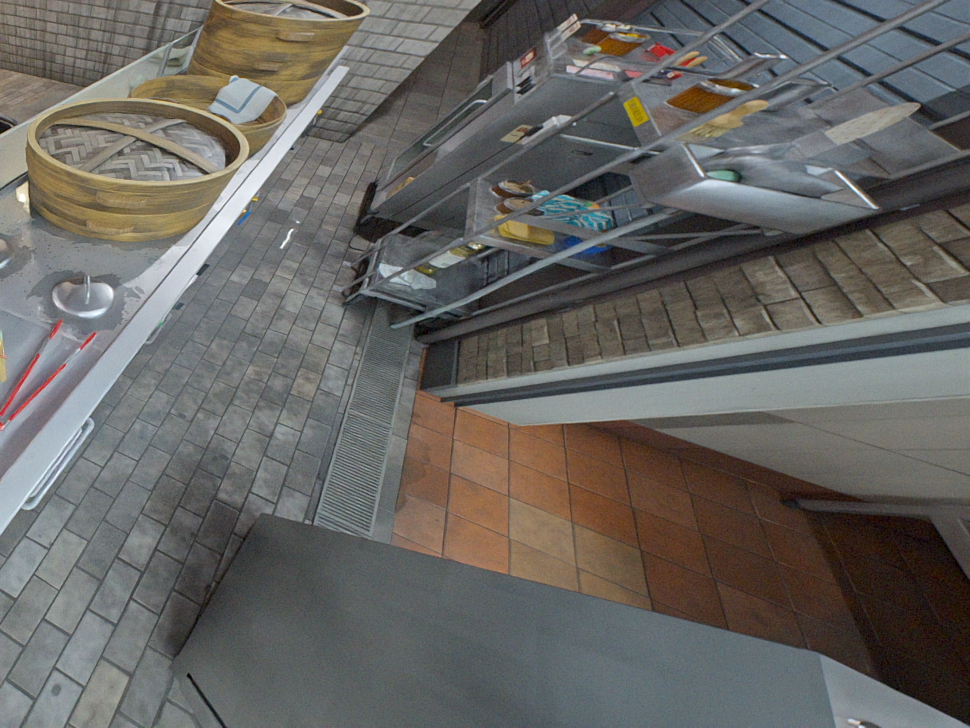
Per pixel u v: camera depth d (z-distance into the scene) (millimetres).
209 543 1063
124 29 2547
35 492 640
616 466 1223
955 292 583
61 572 1012
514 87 1380
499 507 1136
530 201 1181
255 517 1106
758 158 673
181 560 1036
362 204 2108
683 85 1128
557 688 398
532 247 1090
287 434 1267
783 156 745
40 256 628
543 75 1249
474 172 1496
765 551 1077
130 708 856
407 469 1200
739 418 1037
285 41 851
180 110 683
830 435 962
